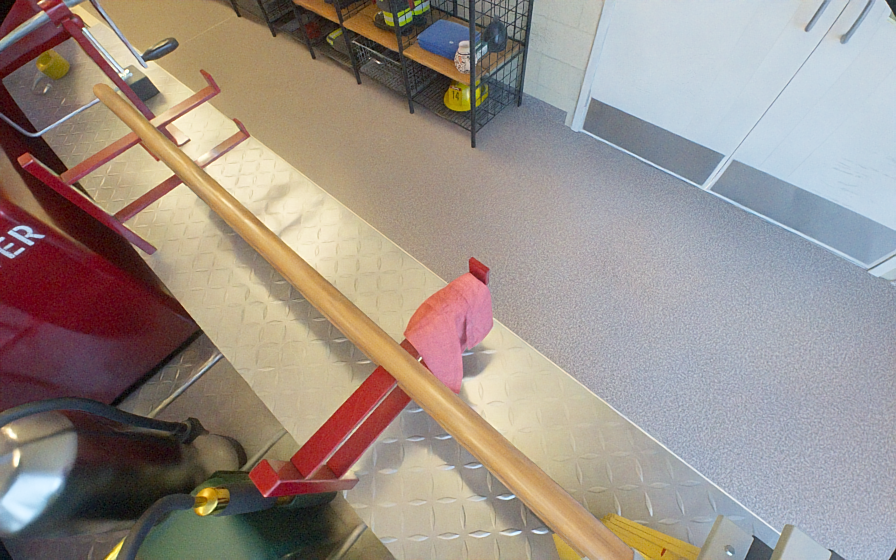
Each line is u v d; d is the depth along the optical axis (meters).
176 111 0.708
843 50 1.436
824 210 1.872
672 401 1.696
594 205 2.242
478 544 0.533
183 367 1.043
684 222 2.143
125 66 1.185
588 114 2.396
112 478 0.570
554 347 1.852
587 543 0.328
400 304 0.721
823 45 1.467
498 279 2.051
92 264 0.774
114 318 0.872
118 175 0.948
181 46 3.411
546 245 2.133
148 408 0.995
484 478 0.572
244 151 0.957
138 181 0.932
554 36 2.186
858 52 1.410
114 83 0.842
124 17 3.751
